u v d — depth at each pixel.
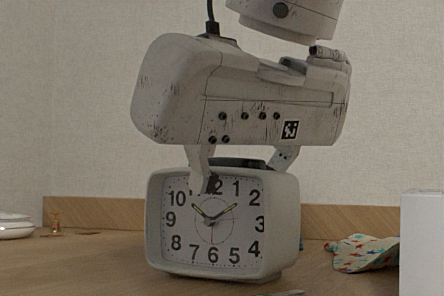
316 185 0.768
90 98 0.875
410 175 0.733
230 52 0.388
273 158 0.504
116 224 0.837
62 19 0.893
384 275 0.493
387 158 0.742
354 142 0.755
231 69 0.387
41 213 0.877
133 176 0.850
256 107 0.430
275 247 0.437
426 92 0.730
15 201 0.833
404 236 0.366
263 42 0.795
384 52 0.746
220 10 0.816
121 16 0.862
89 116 0.874
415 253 0.365
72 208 0.859
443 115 0.723
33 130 0.861
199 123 0.393
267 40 0.794
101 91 0.869
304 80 0.451
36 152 0.867
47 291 0.409
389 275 0.493
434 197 0.365
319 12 0.407
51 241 0.694
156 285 0.436
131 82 0.855
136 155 0.849
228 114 0.411
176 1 0.836
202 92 0.388
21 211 0.843
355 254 0.592
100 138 0.868
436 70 0.727
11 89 0.825
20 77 0.839
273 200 0.434
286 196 0.454
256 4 0.393
